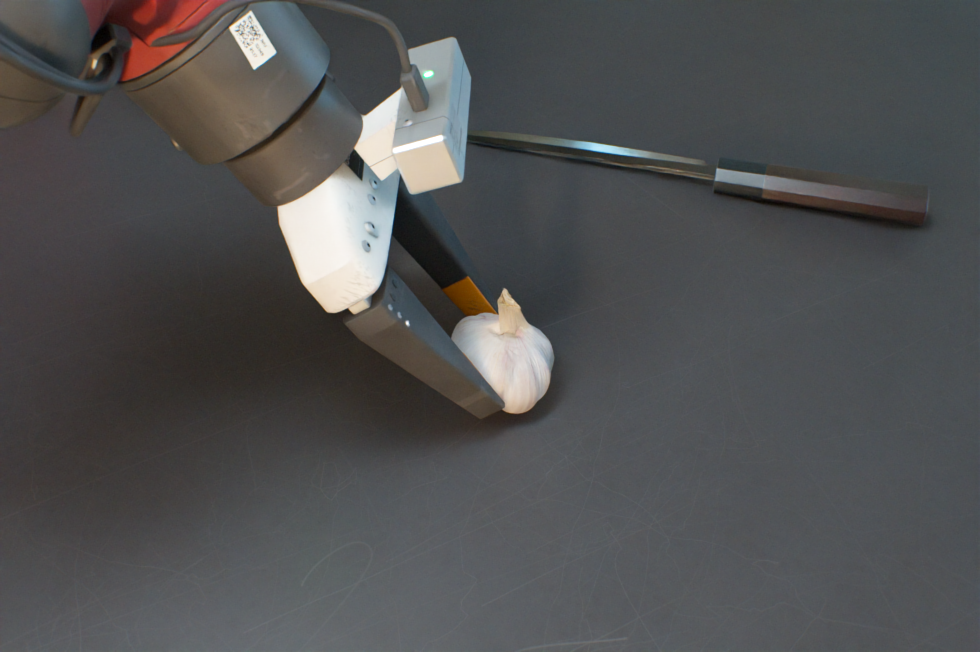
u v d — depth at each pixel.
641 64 0.956
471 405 0.639
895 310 0.747
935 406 0.687
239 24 0.517
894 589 0.593
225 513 0.615
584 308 0.739
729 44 0.985
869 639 0.571
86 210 0.796
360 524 0.612
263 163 0.557
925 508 0.631
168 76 0.518
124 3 0.488
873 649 0.567
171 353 0.699
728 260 0.778
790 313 0.742
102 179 0.822
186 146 0.552
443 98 0.554
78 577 0.583
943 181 0.851
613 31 0.994
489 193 0.823
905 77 0.955
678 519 0.621
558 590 0.587
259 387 0.681
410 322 0.585
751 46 0.983
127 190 0.814
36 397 0.670
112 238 0.775
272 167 0.558
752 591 0.589
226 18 0.513
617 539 0.610
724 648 0.565
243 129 0.536
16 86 0.399
